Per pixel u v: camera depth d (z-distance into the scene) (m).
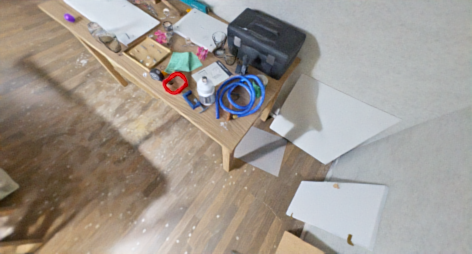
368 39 0.838
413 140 0.934
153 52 1.092
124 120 1.728
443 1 0.674
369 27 0.809
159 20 1.239
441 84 0.822
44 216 1.376
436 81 0.822
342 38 0.893
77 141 1.630
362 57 0.900
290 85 1.314
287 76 1.014
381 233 0.770
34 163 1.547
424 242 0.638
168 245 1.273
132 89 1.902
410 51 0.794
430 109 0.907
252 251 1.256
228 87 0.941
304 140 1.514
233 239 1.285
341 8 0.819
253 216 1.349
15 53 2.087
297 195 1.384
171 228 1.316
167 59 1.073
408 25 0.746
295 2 0.911
